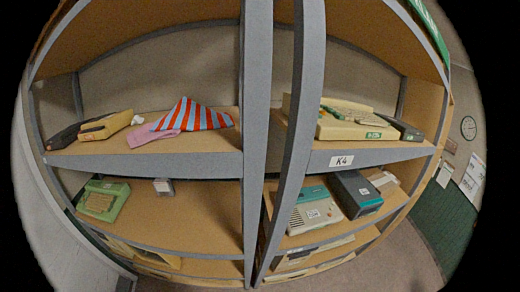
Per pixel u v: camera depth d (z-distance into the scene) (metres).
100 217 0.352
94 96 0.418
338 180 0.594
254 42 0.134
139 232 0.387
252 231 0.303
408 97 0.500
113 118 0.262
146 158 0.190
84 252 0.306
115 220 0.395
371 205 0.418
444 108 0.198
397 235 0.942
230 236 0.441
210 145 0.222
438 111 0.265
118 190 0.473
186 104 0.369
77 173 0.420
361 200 0.451
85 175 0.492
